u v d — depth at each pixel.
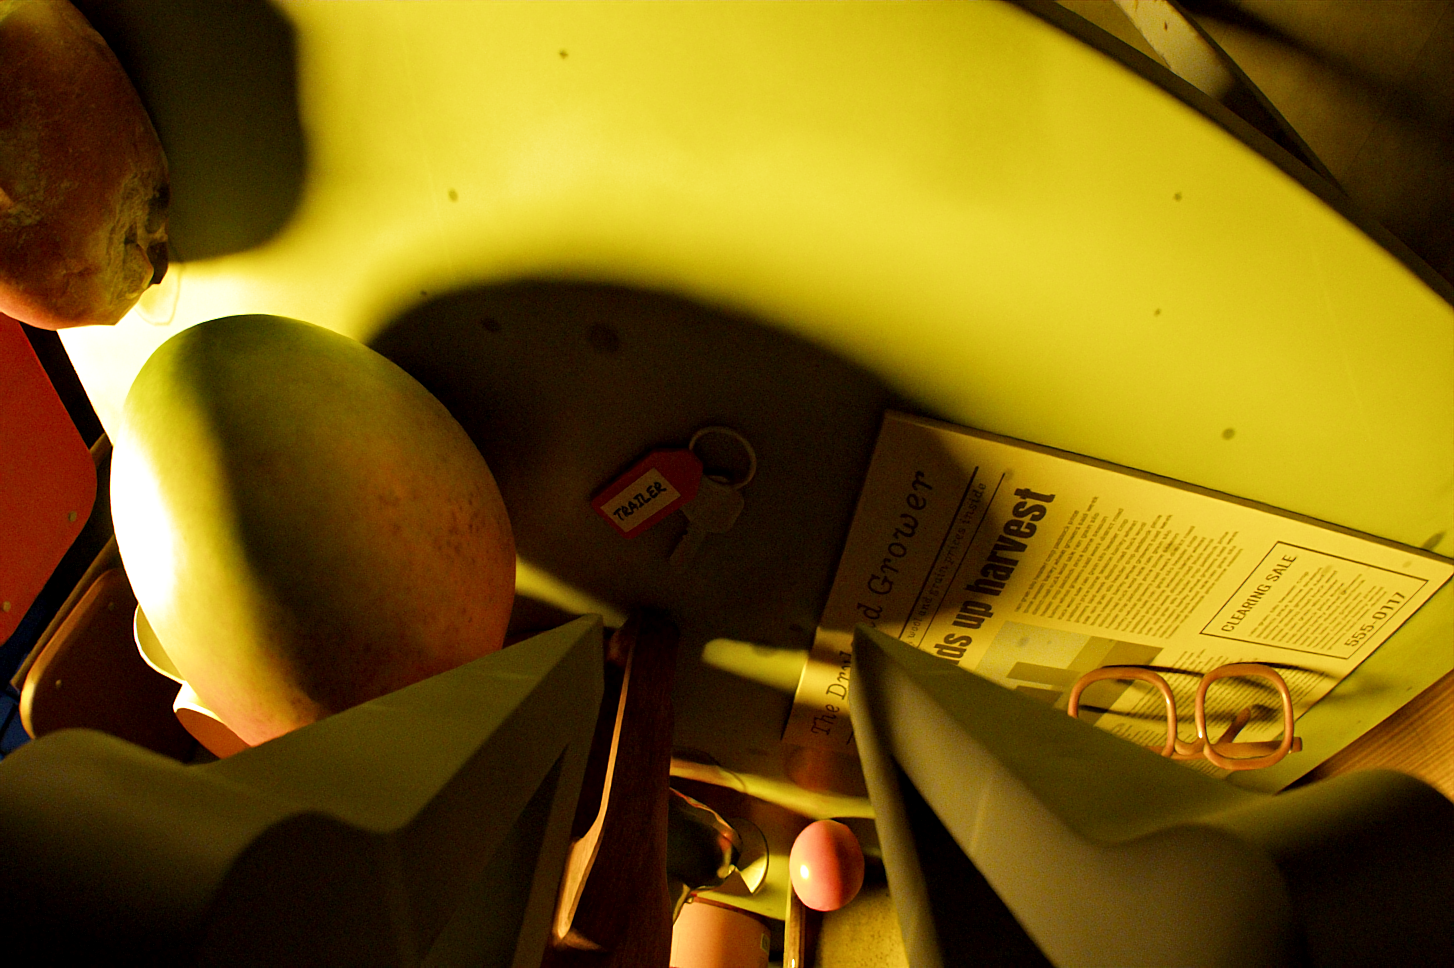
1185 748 0.266
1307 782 0.591
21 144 0.132
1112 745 0.056
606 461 0.253
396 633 0.175
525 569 0.307
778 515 0.259
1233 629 0.260
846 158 0.168
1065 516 0.232
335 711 0.171
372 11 0.153
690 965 0.607
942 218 0.174
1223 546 0.229
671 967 0.607
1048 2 0.150
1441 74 0.636
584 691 0.086
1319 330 0.169
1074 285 0.179
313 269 0.211
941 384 0.209
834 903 0.415
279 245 0.205
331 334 0.192
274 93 0.169
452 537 0.192
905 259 0.183
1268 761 0.256
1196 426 0.201
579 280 0.203
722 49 0.154
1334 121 0.725
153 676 0.761
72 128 0.143
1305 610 0.246
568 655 0.079
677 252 0.193
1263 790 0.372
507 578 0.221
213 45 0.159
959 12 0.140
